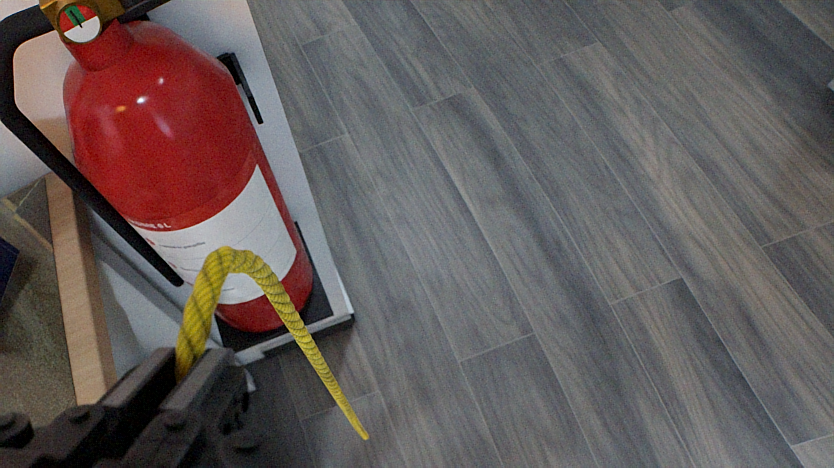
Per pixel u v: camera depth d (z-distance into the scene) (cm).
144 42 34.9
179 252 51.3
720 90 119.1
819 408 96.4
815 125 111.4
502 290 119.7
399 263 127.7
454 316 120.9
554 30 135.4
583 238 118.0
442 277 124.1
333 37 153.5
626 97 124.7
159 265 62.7
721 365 103.0
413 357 120.7
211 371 13.4
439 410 116.1
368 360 123.1
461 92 136.9
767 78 117.1
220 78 39.3
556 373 111.8
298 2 161.8
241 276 57.5
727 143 115.1
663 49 125.8
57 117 49.2
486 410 113.6
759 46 119.7
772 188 109.9
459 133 133.5
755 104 116.0
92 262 52.3
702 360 104.3
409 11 149.6
